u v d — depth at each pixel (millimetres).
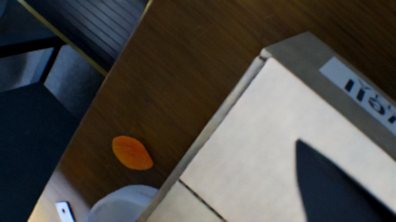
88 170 427
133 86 373
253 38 312
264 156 211
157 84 361
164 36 346
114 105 389
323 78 217
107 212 379
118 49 686
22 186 935
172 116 363
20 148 1015
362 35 275
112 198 373
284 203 213
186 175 236
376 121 212
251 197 221
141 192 379
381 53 272
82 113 1419
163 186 252
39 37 1101
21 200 906
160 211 252
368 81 274
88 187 434
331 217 59
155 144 379
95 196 432
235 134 216
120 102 385
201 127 352
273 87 200
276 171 210
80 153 426
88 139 415
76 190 444
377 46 272
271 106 203
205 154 227
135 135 386
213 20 323
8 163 959
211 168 228
